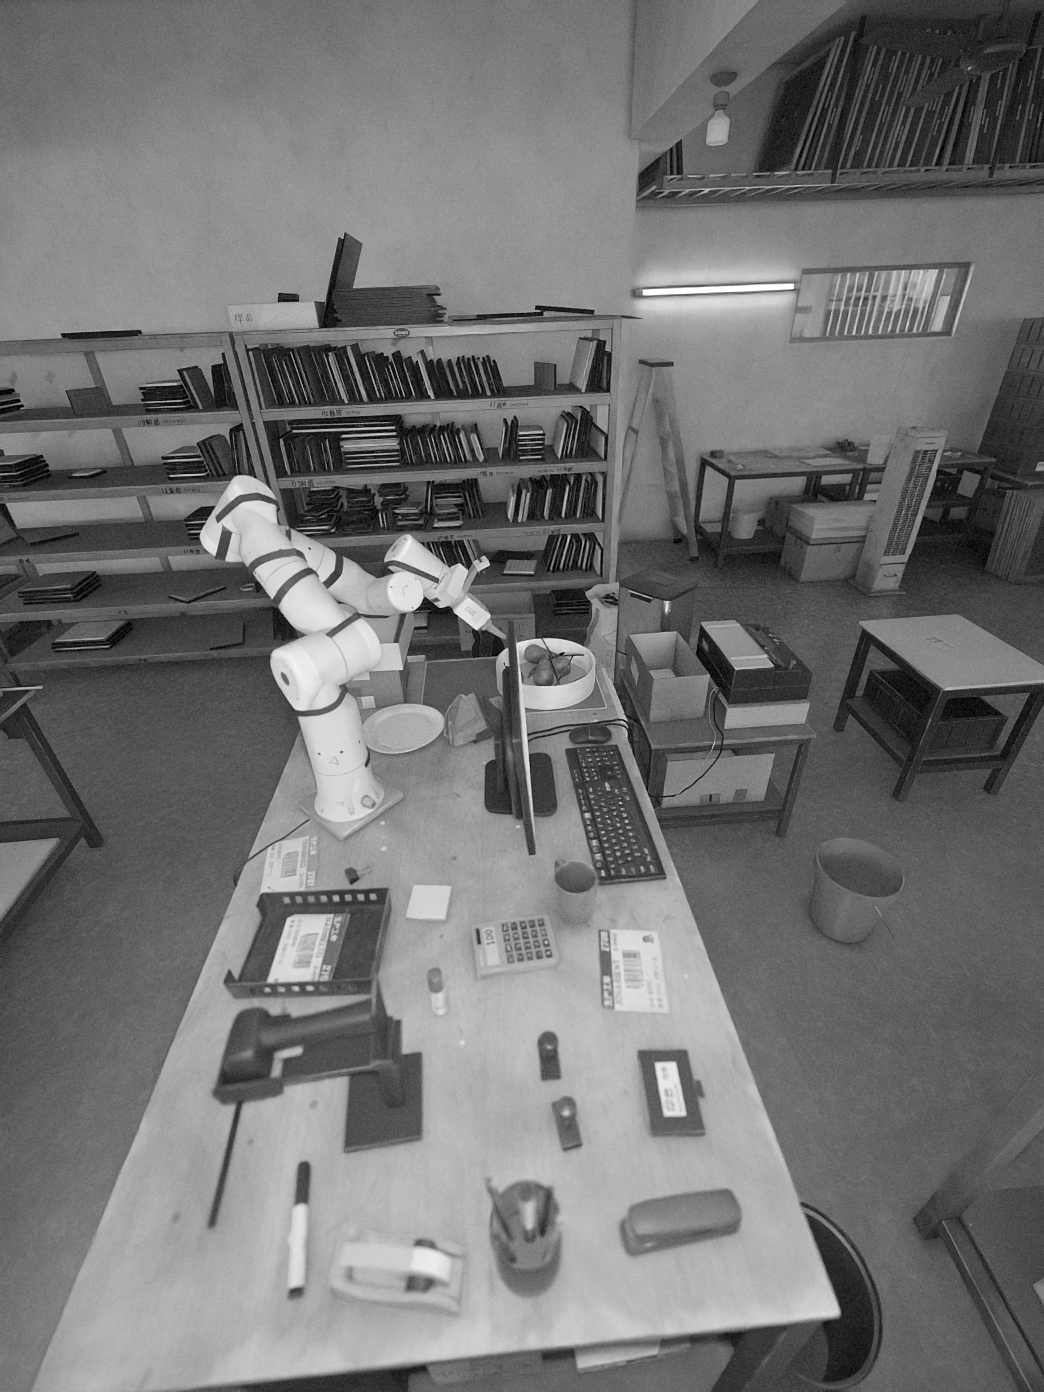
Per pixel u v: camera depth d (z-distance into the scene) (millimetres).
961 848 2367
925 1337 1261
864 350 4858
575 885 1170
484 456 3283
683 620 2829
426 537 3375
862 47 3392
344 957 1084
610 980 1031
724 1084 889
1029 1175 1485
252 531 1255
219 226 3215
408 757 1575
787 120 3842
